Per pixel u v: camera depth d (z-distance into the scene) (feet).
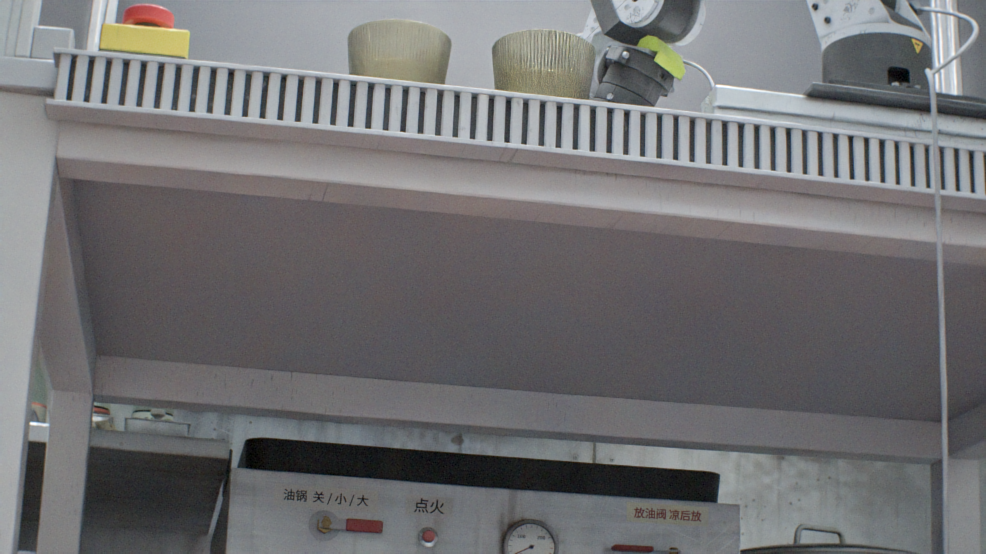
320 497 7.267
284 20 7.416
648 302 5.684
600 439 7.042
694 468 10.173
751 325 5.900
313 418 6.888
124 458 7.364
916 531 10.314
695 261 5.241
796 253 5.124
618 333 6.068
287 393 6.788
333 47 7.420
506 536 7.319
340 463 7.383
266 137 4.186
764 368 6.461
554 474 7.535
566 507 7.445
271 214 4.985
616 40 5.607
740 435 7.056
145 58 4.096
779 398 6.919
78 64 4.068
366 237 5.153
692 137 4.295
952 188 4.373
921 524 10.332
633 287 5.529
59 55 4.079
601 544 7.428
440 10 7.552
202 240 5.247
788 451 7.140
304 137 4.177
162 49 4.378
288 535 7.201
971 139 4.605
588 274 5.415
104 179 4.279
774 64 7.759
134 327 6.277
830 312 5.709
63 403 6.626
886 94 4.515
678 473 7.632
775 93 4.513
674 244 5.094
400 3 7.529
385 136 4.150
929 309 5.628
